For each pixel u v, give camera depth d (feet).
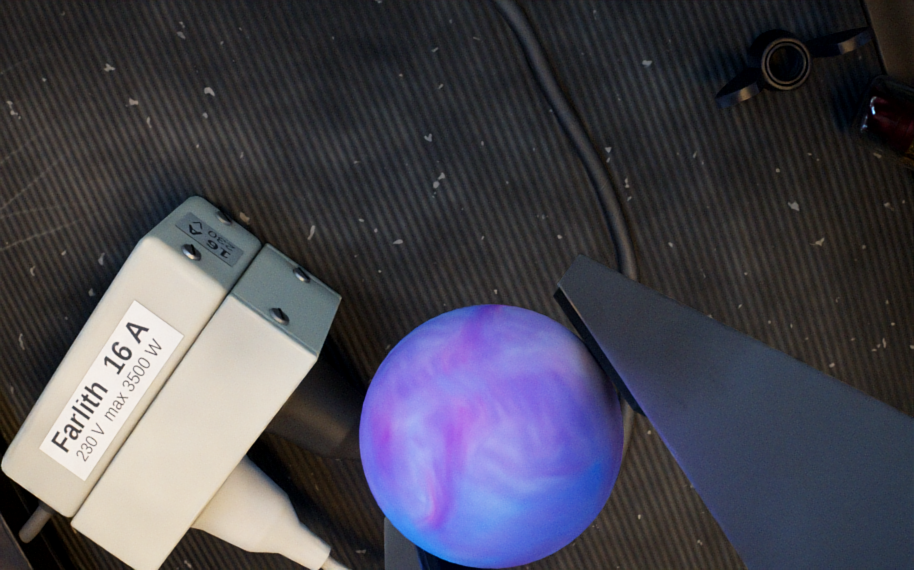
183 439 1.144
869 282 1.304
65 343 1.343
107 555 1.445
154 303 1.095
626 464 1.386
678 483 1.395
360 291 1.316
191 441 1.145
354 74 1.232
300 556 1.288
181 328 1.103
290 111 1.247
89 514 1.177
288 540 1.279
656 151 1.257
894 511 0.263
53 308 1.328
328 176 1.271
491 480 0.411
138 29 1.216
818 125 1.243
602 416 0.434
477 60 1.226
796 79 1.183
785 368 0.329
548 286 1.311
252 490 1.254
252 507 1.248
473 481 0.412
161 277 1.086
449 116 1.247
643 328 0.413
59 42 1.221
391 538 0.511
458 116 1.247
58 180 1.275
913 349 1.332
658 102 1.238
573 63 1.225
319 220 1.288
